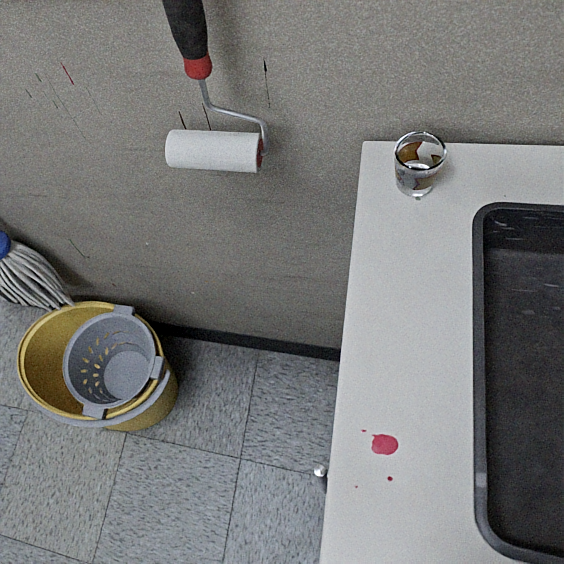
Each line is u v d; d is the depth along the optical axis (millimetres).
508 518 424
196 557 1265
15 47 658
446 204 567
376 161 613
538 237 498
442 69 537
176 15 470
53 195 974
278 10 523
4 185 986
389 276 545
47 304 1238
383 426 481
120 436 1448
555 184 547
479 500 383
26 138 830
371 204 589
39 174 919
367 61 551
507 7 466
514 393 464
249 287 1124
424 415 477
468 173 577
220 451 1364
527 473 435
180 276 1161
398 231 566
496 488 435
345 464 474
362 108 609
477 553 421
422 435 470
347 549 444
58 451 1471
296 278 1033
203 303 1270
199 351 1506
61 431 1496
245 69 600
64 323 1422
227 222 909
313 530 1231
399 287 537
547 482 429
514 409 459
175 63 618
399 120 611
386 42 526
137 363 1367
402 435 474
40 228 1116
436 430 469
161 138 748
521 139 593
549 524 416
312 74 583
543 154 566
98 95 700
